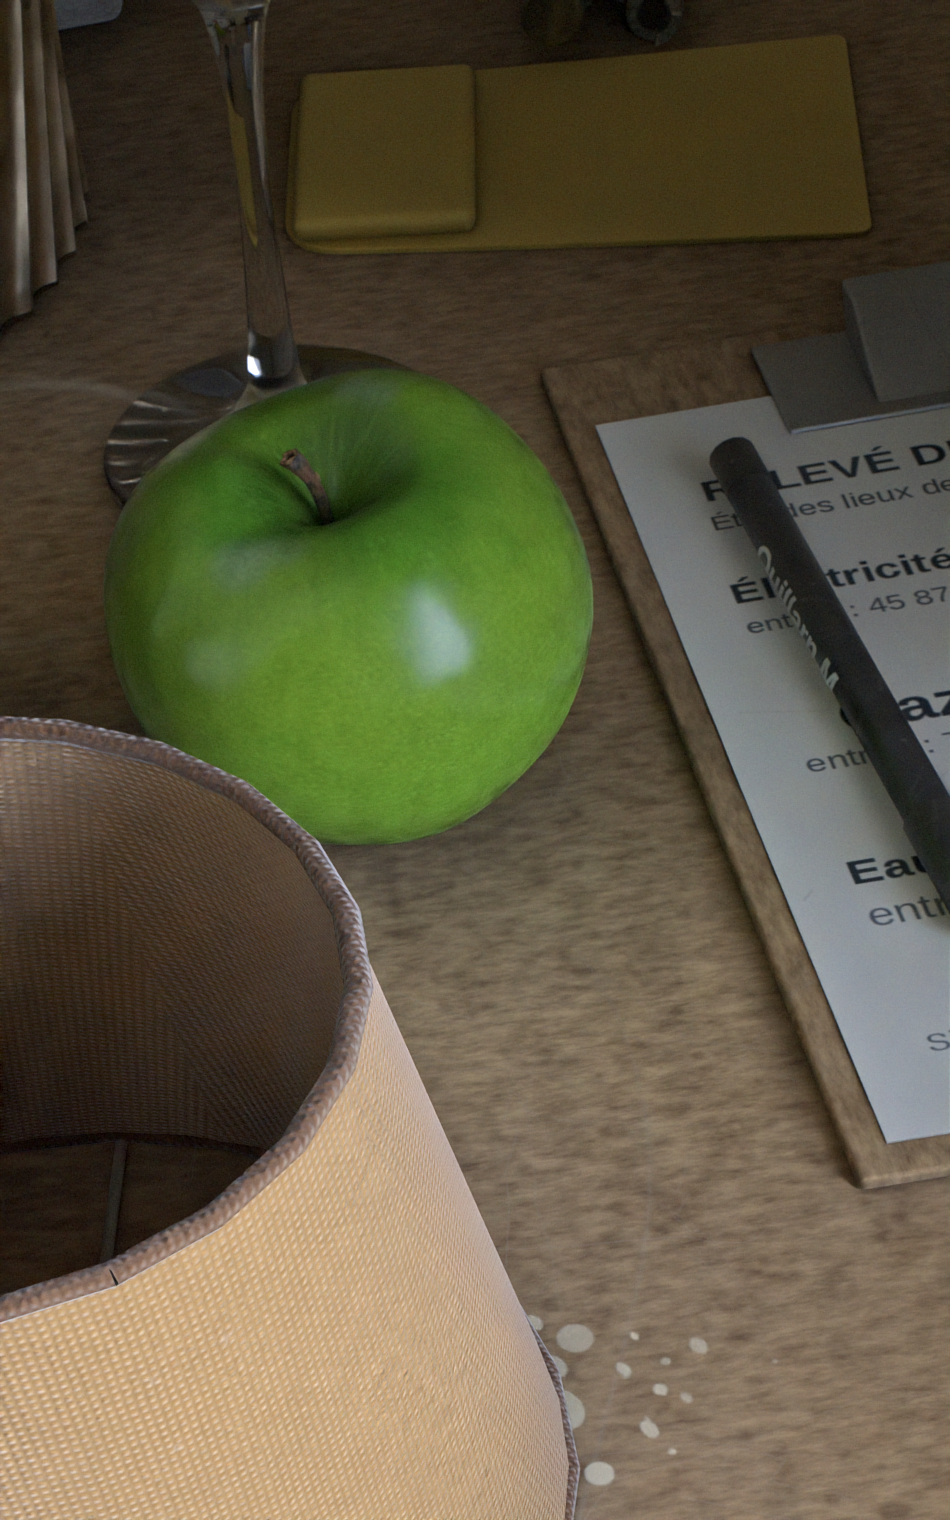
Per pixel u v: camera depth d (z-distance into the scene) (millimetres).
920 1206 411
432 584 411
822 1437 386
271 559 414
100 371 562
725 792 466
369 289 572
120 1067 406
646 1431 388
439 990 447
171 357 563
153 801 330
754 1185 416
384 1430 315
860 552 502
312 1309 294
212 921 355
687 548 507
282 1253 286
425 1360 319
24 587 520
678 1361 396
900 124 593
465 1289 330
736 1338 398
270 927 346
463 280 572
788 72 606
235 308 572
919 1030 428
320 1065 380
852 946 441
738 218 574
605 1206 415
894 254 564
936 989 433
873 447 521
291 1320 292
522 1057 436
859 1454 384
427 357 556
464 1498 338
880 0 624
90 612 514
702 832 465
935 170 581
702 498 516
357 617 410
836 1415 388
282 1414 299
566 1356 398
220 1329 284
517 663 423
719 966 445
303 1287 291
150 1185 425
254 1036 384
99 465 542
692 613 495
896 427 524
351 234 580
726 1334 399
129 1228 420
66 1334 274
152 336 568
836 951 440
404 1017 443
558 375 544
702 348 545
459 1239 329
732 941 448
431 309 566
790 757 470
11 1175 428
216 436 430
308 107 605
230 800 317
